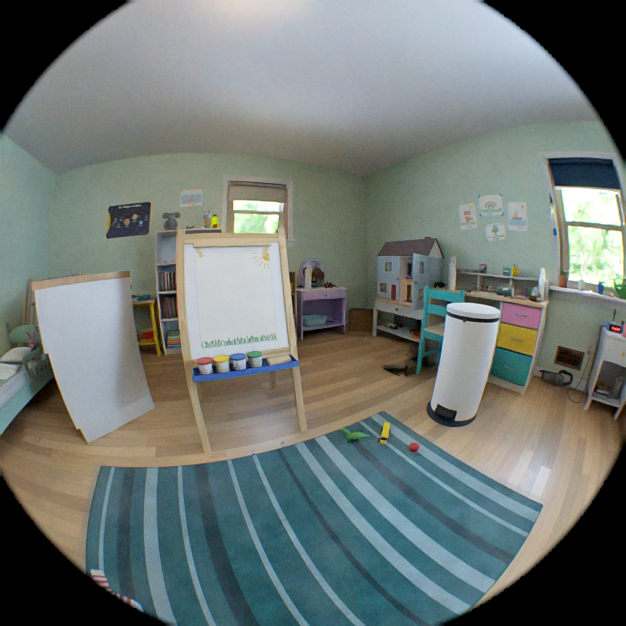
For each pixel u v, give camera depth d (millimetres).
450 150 1846
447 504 521
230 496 664
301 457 936
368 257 3511
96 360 853
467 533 339
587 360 724
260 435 1102
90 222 1758
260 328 1111
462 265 2052
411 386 1562
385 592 210
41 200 1115
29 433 417
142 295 2104
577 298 862
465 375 1001
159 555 278
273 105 1512
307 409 1368
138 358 1135
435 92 1063
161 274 2103
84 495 355
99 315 887
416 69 862
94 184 1672
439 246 2170
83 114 719
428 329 1638
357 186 3279
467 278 1983
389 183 2858
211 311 1019
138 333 2249
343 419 1247
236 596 205
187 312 971
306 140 2216
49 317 586
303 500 674
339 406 1391
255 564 357
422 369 1828
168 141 1786
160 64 670
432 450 868
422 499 590
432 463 780
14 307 839
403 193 2665
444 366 1133
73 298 728
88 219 1735
